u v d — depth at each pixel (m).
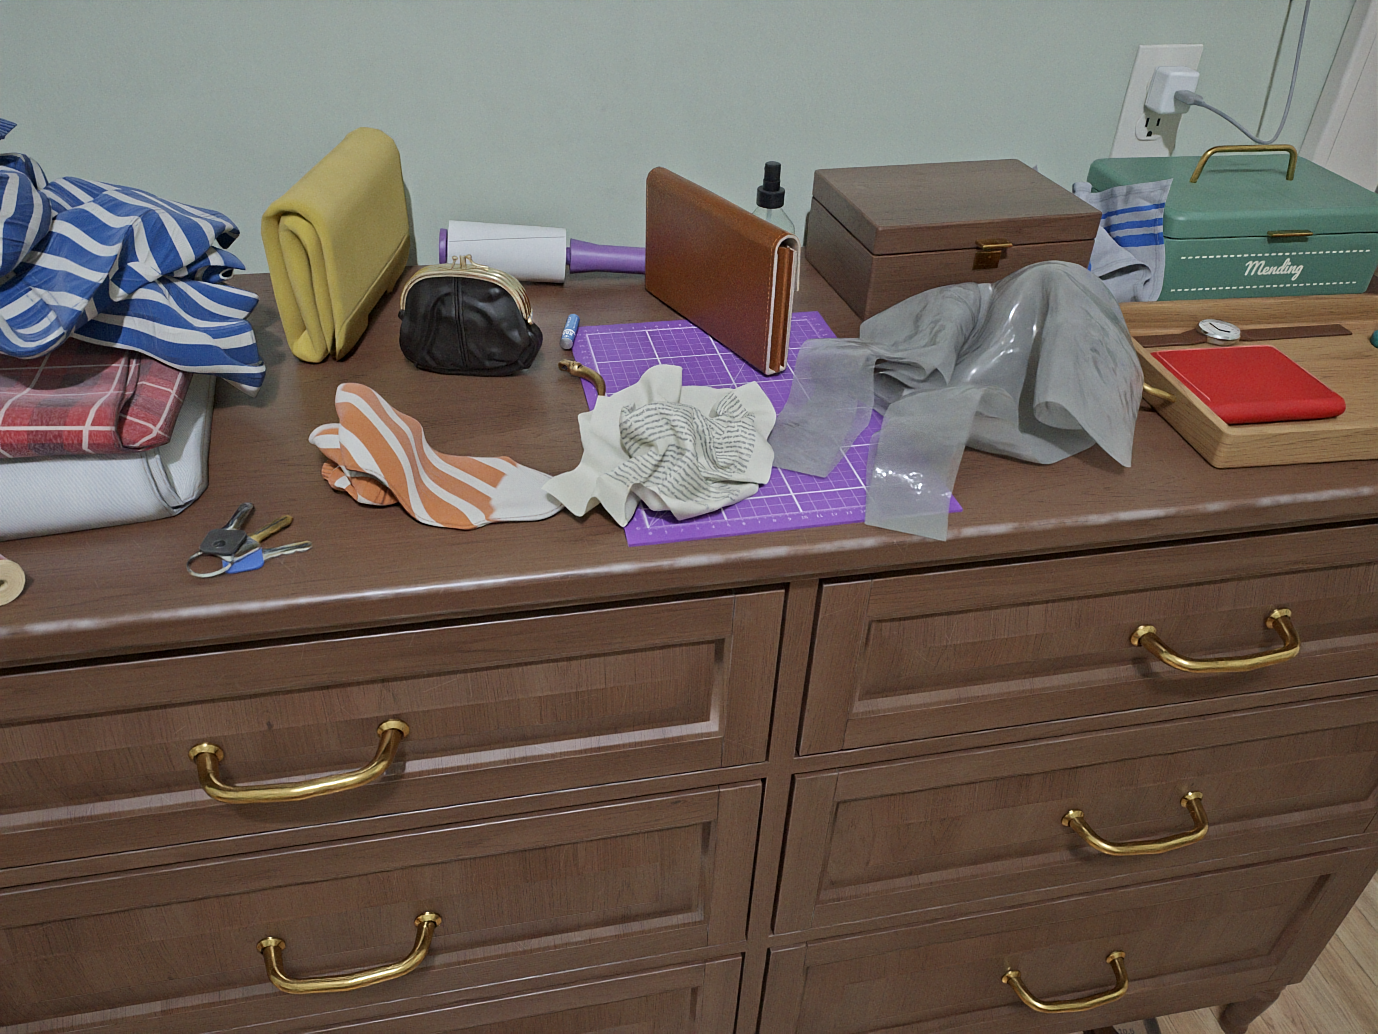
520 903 0.830
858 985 1.012
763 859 0.863
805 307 0.935
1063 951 1.055
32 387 0.660
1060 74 1.034
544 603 0.648
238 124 0.911
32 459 0.633
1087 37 1.018
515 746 0.736
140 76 0.874
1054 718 0.830
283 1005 0.842
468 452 0.728
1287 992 1.347
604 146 0.985
